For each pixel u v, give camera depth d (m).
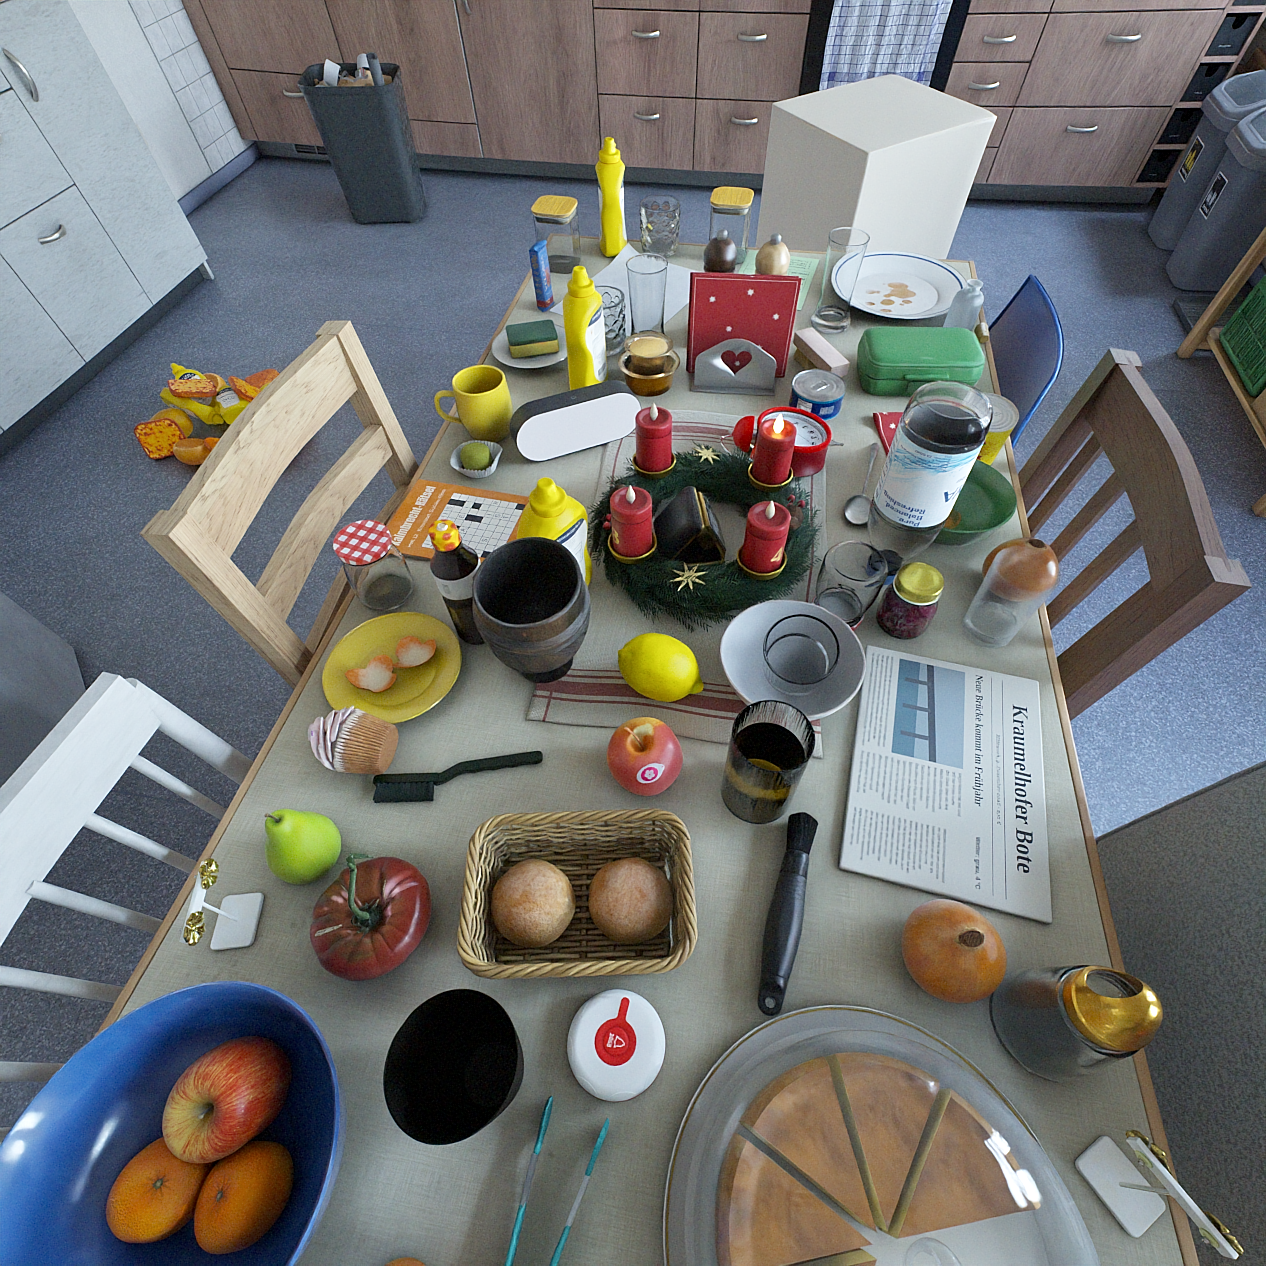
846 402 1.108
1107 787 1.499
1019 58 2.753
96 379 2.461
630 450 1.041
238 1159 0.498
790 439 0.831
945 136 1.864
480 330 2.632
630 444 1.050
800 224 2.088
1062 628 1.756
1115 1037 0.472
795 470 0.969
